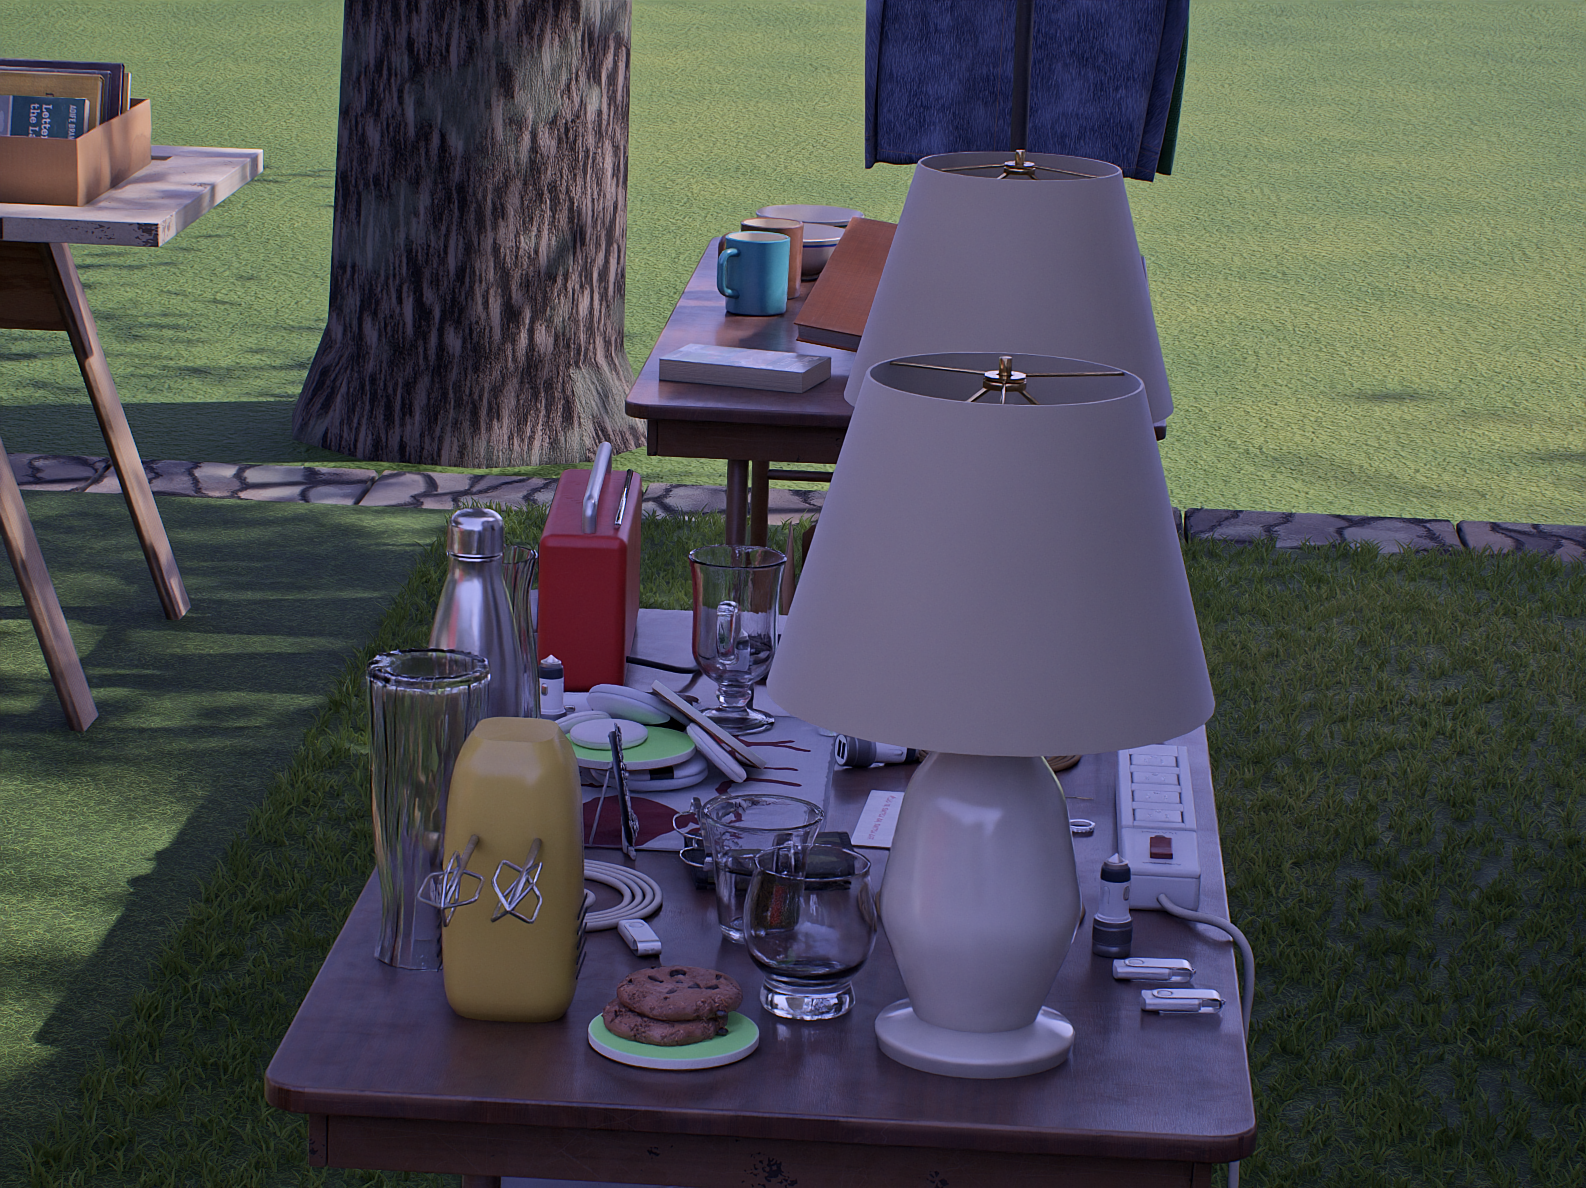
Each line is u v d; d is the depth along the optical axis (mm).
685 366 4673
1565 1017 4826
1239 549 7130
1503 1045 4724
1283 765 5827
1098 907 2765
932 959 2521
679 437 4594
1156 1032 2620
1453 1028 4782
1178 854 2885
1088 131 6077
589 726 3117
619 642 3347
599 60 10123
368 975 2676
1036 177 3393
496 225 10070
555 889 2567
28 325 6459
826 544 2471
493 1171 2523
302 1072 2500
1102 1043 2597
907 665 2410
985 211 3315
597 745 3089
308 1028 2575
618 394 10399
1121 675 2419
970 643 2399
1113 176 3356
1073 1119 2466
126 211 5728
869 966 2726
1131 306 3357
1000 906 2502
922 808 2518
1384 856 5402
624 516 3407
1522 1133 4475
